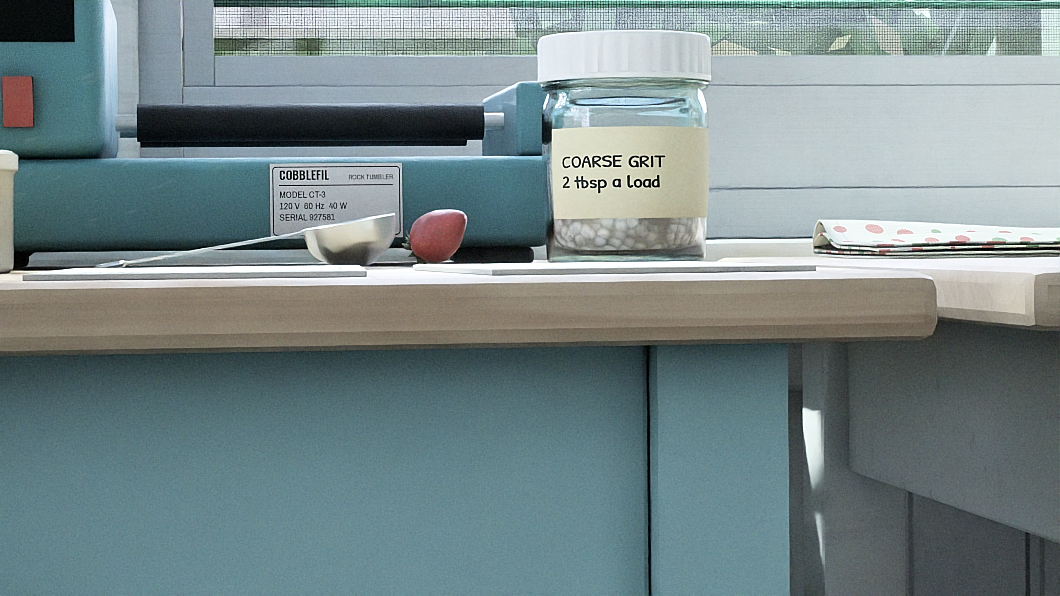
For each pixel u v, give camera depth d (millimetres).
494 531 809
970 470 1078
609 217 1018
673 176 1021
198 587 796
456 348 758
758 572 809
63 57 1092
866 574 1283
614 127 1016
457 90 1438
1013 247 1192
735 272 804
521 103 1136
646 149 1016
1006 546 1480
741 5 1486
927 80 1479
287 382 799
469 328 753
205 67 1419
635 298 760
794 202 1459
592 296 758
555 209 1034
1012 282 859
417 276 791
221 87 1419
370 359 802
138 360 792
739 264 840
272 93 1423
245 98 1421
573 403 812
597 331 759
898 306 771
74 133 1094
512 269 791
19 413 787
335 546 802
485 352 807
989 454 1052
